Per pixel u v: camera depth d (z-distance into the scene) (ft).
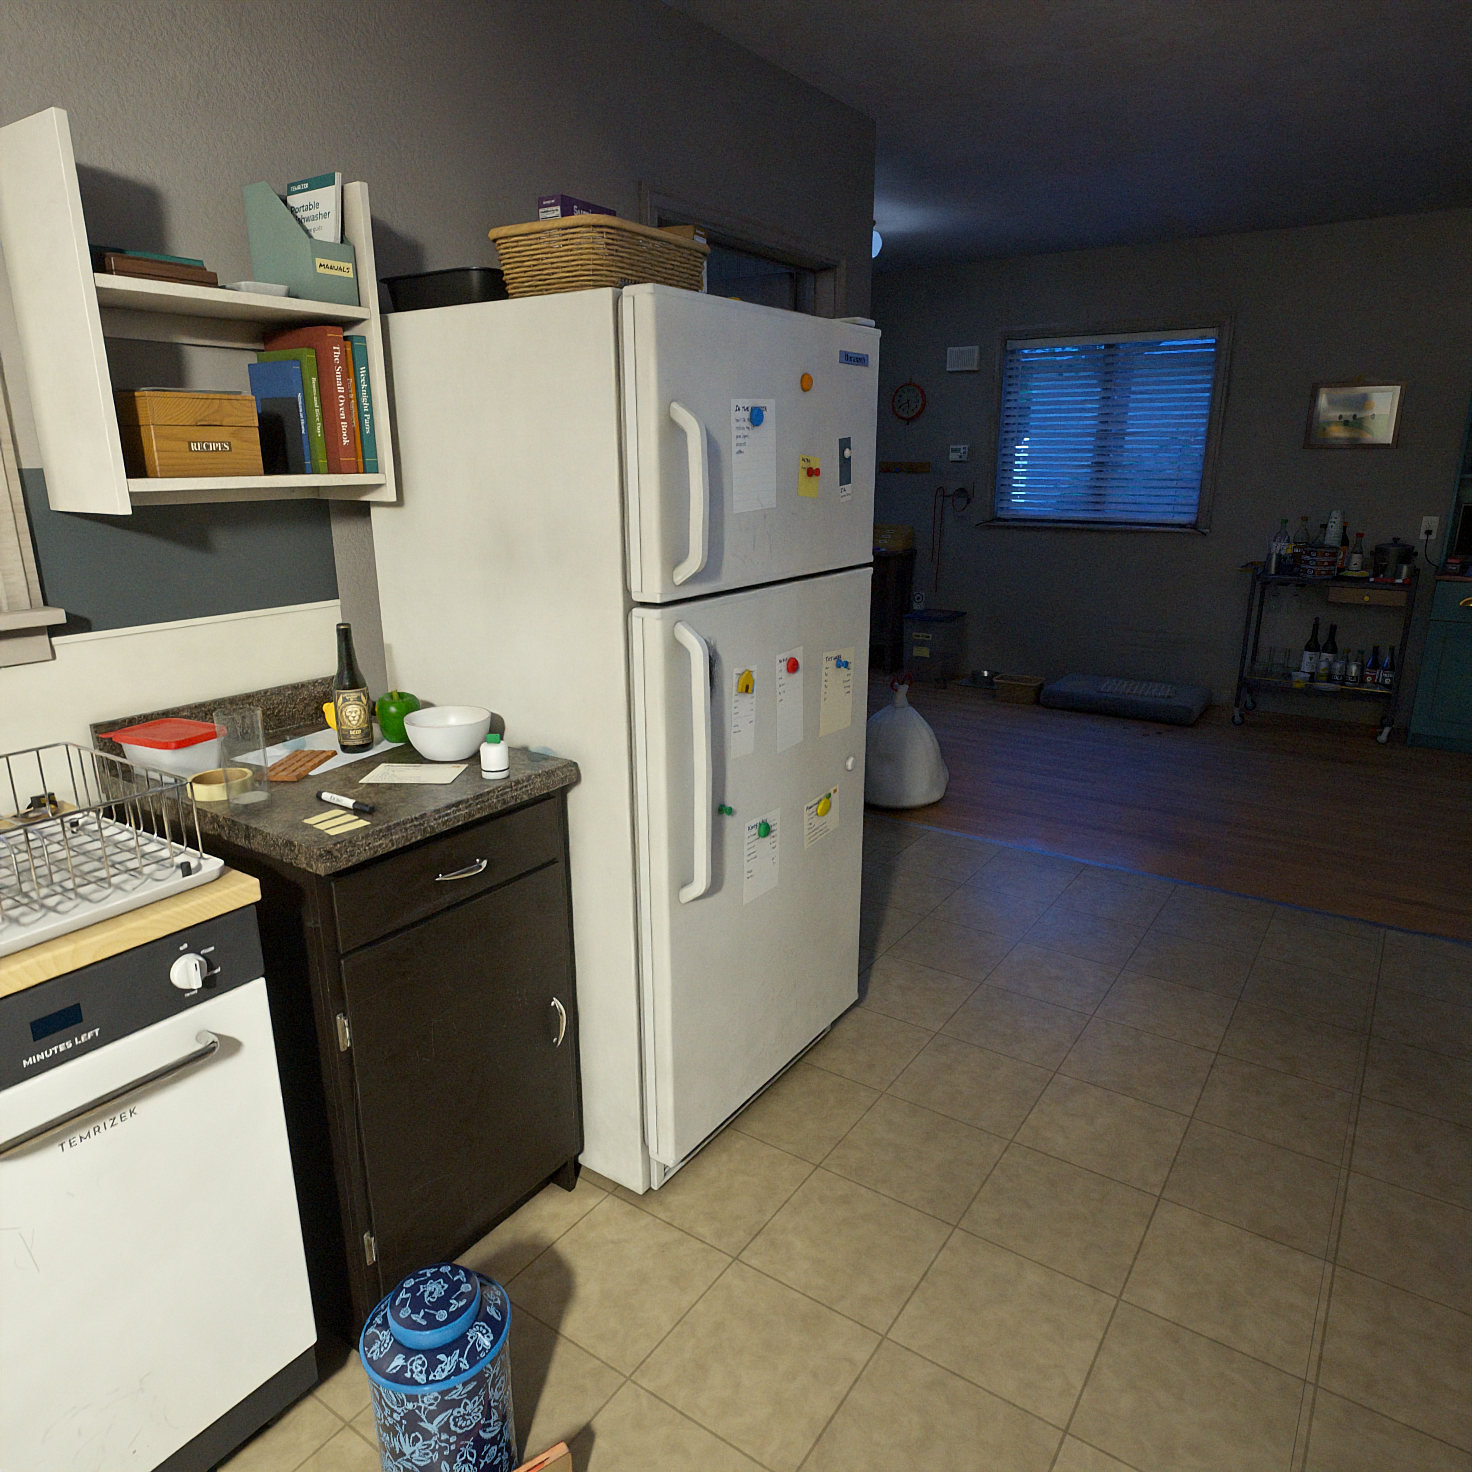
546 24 7.450
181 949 4.023
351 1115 5.041
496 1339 4.510
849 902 7.863
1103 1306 5.799
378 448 6.053
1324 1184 6.755
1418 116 11.363
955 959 9.753
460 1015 5.506
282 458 5.922
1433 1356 5.473
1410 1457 4.926
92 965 3.766
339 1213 5.269
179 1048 4.090
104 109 5.211
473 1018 5.591
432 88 6.755
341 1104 4.994
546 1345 5.557
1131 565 19.720
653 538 5.284
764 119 9.771
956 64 9.789
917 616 21.138
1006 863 12.012
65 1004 3.697
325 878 4.706
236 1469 4.885
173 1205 4.173
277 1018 5.168
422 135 6.747
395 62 6.506
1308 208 15.697
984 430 20.743
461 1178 5.706
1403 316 16.466
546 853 5.873
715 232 9.422
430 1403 4.325
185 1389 4.348
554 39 7.532
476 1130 5.746
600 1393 5.273
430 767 5.715
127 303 5.193
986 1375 5.369
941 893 11.205
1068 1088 7.779
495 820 5.503
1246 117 11.380
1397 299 16.460
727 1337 5.604
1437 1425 5.087
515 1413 5.165
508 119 7.300
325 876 4.705
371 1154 5.142
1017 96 10.681
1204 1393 5.263
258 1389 4.728
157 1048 4.015
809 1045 8.144
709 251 6.114
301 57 6.004
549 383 5.442
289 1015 5.089
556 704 5.972
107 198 5.284
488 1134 5.833
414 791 5.329
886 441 22.003
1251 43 9.304
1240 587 18.724
